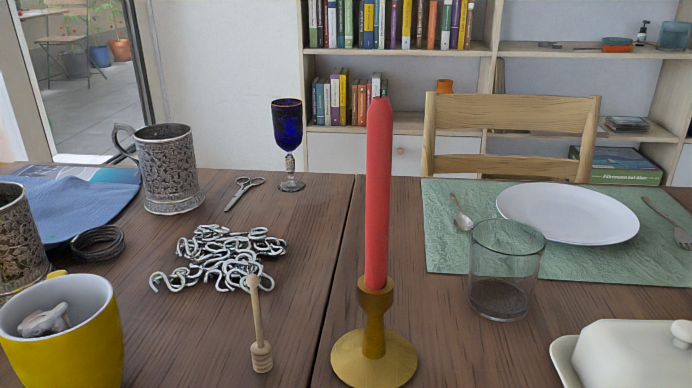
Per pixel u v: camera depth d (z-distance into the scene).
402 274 0.624
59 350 0.378
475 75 2.280
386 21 2.219
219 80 2.453
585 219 0.734
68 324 0.429
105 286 0.434
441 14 2.024
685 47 1.910
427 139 1.133
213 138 2.595
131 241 0.701
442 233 0.712
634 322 0.452
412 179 0.892
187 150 0.757
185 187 0.771
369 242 0.422
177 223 0.748
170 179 0.753
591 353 0.437
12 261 0.550
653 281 0.603
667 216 0.733
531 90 2.281
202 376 0.473
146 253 0.672
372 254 0.426
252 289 0.439
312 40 2.022
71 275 0.444
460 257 0.654
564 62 2.211
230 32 2.343
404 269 0.634
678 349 0.418
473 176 2.177
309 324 0.540
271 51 2.360
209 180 0.894
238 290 0.596
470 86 2.304
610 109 2.279
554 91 2.271
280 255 0.655
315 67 2.342
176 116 2.564
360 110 2.139
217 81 2.456
